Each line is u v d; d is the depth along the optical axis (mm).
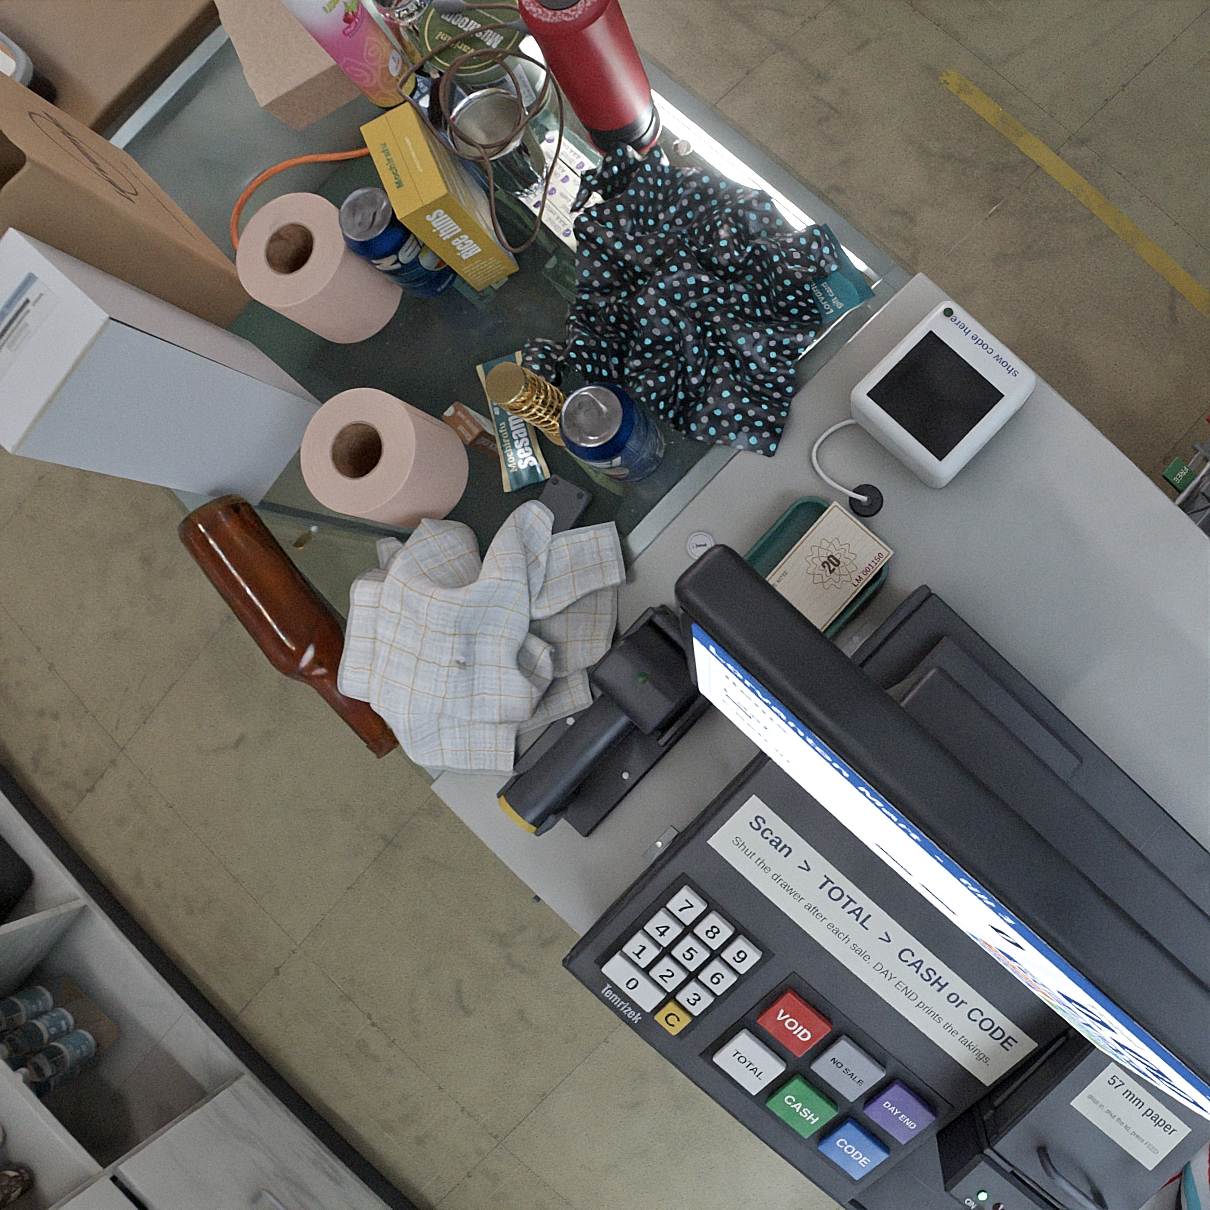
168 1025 1487
